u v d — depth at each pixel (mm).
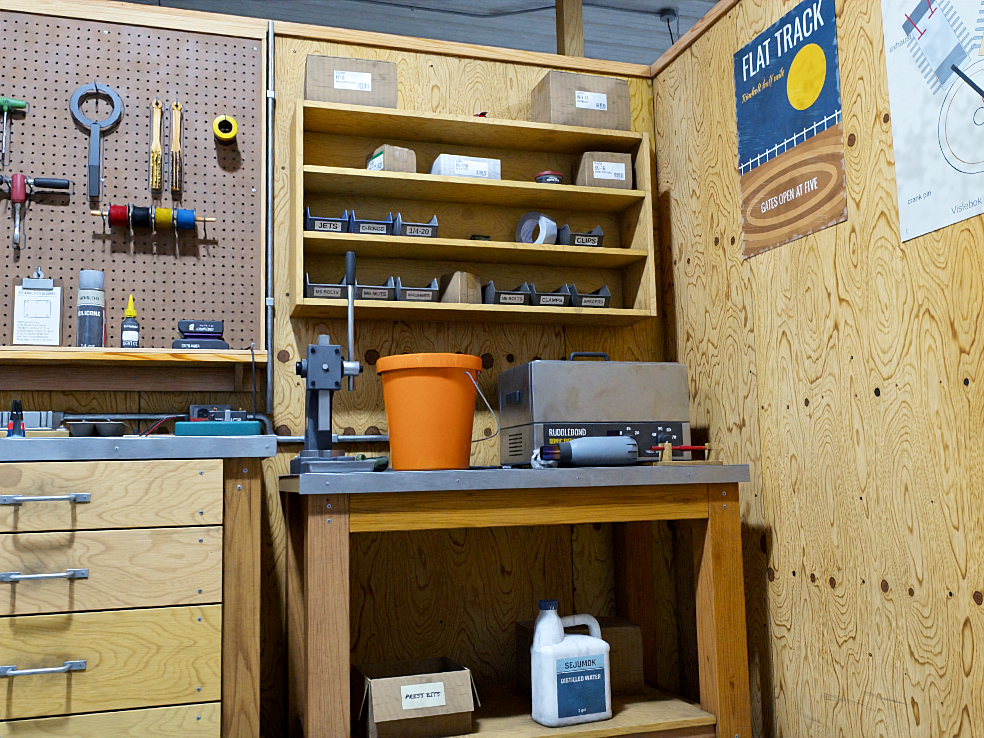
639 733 2178
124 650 1799
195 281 2516
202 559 1860
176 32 2580
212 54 2602
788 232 2325
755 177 2468
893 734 1955
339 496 2016
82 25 2507
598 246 2720
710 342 2681
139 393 2561
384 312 2562
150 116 2532
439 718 2120
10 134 2421
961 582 1785
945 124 1836
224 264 2545
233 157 2586
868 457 2038
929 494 1866
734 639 2258
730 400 2575
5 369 2357
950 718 1807
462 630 2647
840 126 2140
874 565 2016
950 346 1818
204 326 2418
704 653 2289
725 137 2616
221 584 1866
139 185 2502
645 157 2772
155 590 1828
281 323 2597
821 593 2187
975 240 1762
